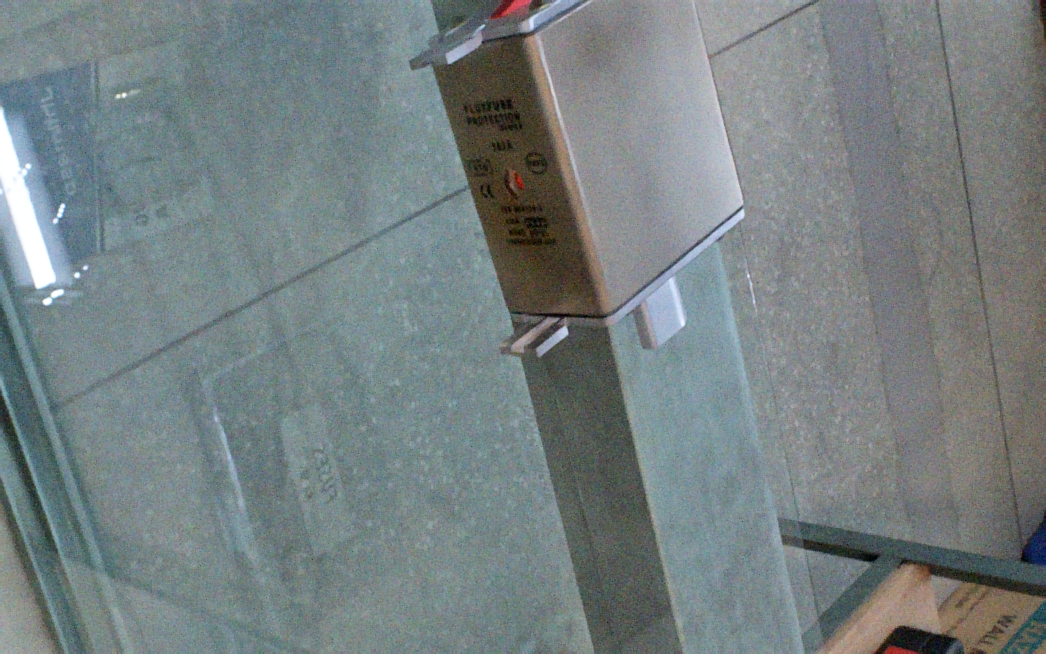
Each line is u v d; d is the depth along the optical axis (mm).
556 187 241
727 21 1703
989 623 2003
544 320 258
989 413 2160
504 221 255
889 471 1978
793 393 1819
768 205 1770
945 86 2041
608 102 243
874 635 1425
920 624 1483
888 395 1969
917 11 1984
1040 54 2228
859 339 1916
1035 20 2214
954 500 2100
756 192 1753
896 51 1952
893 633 1439
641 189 250
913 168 1992
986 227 2134
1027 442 2245
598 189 243
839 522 1900
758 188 1755
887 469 1974
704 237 263
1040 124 2236
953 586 2107
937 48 2023
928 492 2050
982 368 2141
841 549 1581
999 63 2143
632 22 247
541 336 251
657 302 272
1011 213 2184
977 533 2149
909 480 2014
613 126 244
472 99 247
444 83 251
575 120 238
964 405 2109
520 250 255
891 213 1958
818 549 1609
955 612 2053
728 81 1708
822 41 1835
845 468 1905
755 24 1740
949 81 2047
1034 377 2253
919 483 2032
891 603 1444
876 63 1920
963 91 2075
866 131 1910
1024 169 2207
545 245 249
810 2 1813
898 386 1986
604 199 244
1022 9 2185
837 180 1868
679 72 256
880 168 1936
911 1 1973
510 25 233
